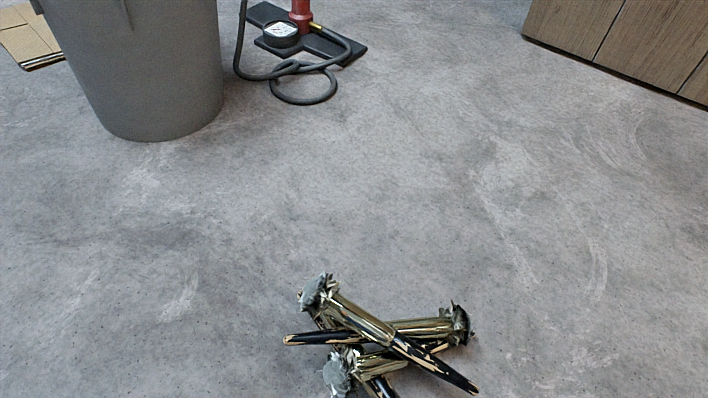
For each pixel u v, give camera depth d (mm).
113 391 392
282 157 603
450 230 537
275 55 769
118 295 454
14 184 542
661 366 440
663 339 459
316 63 744
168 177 566
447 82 747
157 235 506
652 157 650
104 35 478
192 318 442
